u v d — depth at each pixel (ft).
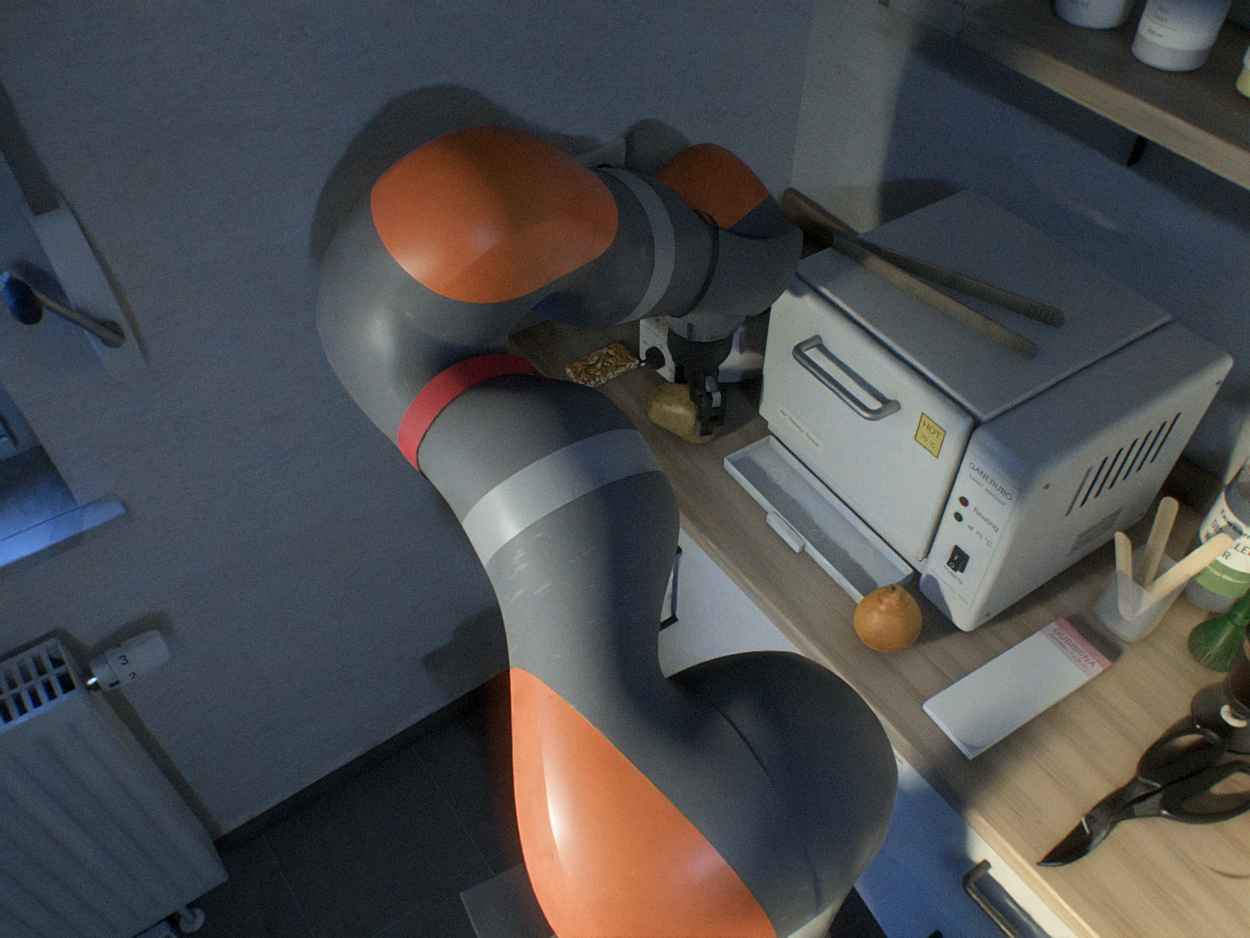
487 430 2.156
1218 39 3.141
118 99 3.157
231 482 4.362
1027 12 3.247
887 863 4.093
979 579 3.440
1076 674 3.574
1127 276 3.958
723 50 4.501
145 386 3.831
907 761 3.484
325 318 2.409
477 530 2.170
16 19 2.870
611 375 4.578
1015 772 3.371
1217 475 4.029
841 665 3.631
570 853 1.887
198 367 3.916
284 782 5.996
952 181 4.455
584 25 3.994
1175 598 3.841
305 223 3.806
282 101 3.468
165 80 3.204
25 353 3.480
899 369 3.339
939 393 3.264
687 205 2.985
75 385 3.661
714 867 1.847
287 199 3.703
